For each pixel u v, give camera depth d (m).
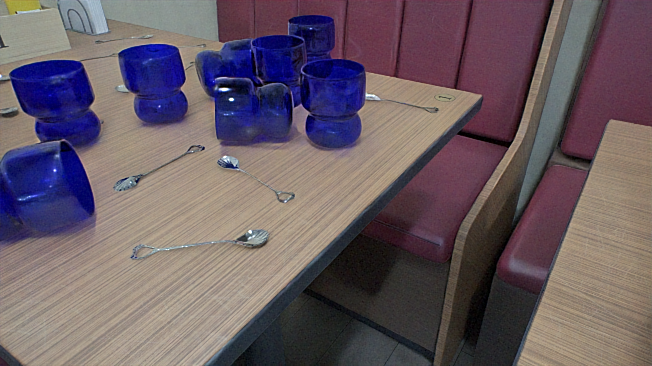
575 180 1.038
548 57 1.009
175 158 0.577
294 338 1.251
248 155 0.588
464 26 1.134
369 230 0.958
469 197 0.988
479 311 1.325
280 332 0.841
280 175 0.544
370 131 0.644
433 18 1.162
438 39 1.174
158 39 1.077
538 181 1.316
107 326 0.355
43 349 0.339
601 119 1.040
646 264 0.407
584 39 1.092
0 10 0.958
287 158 0.580
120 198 0.507
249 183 0.530
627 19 0.952
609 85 1.009
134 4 1.357
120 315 0.364
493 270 1.363
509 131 1.156
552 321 0.354
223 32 1.591
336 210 0.482
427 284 0.997
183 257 0.422
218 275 0.401
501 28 1.081
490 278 1.360
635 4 0.937
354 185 0.523
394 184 0.535
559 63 1.145
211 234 0.450
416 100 0.740
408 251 0.927
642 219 0.463
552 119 1.216
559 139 1.182
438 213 0.937
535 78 1.033
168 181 0.536
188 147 0.609
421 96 0.754
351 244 1.080
